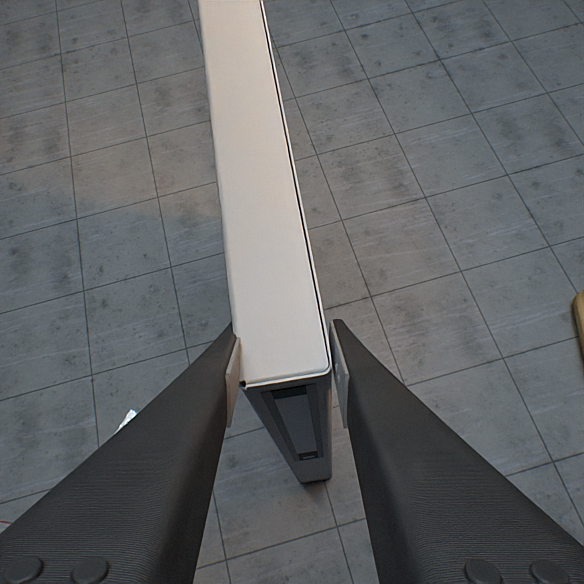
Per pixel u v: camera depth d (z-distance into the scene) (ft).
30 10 2.507
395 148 1.952
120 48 2.331
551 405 1.493
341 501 1.427
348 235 1.801
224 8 0.772
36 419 1.603
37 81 2.280
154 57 2.286
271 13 2.351
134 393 1.613
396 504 0.264
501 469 1.429
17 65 2.338
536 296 1.644
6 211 1.974
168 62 2.264
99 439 1.559
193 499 0.288
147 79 2.228
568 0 2.227
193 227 1.870
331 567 1.359
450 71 2.102
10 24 2.472
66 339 1.715
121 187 1.979
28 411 1.616
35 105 2.215
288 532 1.404
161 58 2.279
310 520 1.413
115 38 2.364
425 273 1.712
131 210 1.927
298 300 0.551
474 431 1.479
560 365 1.542
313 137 2.009
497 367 1.555
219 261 1.798
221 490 1.466
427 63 2.132
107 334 1.711
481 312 1.636
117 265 1.826
